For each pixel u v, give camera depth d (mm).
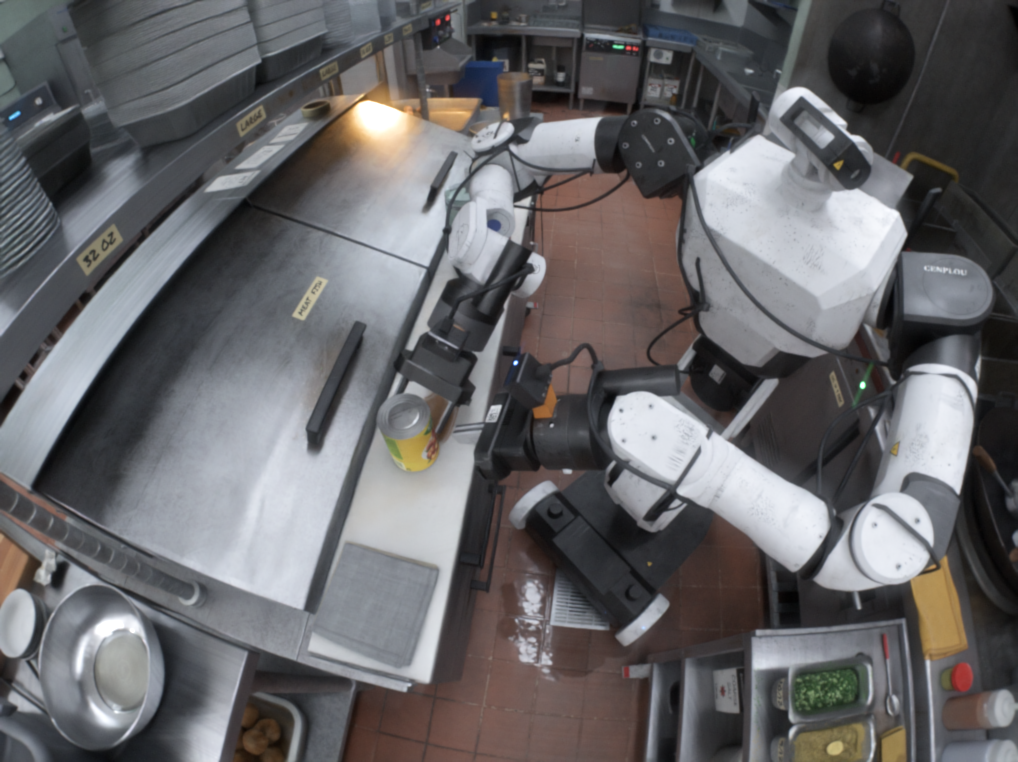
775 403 1396
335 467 619
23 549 510
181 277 669
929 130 1131
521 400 448
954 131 1082
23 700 362
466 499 629
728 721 766
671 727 957
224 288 696
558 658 1255
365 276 834
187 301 652
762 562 1413
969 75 887
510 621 1333
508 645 1284
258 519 535
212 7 380
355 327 705
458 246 541
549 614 1346
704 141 520
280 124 1090
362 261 852
